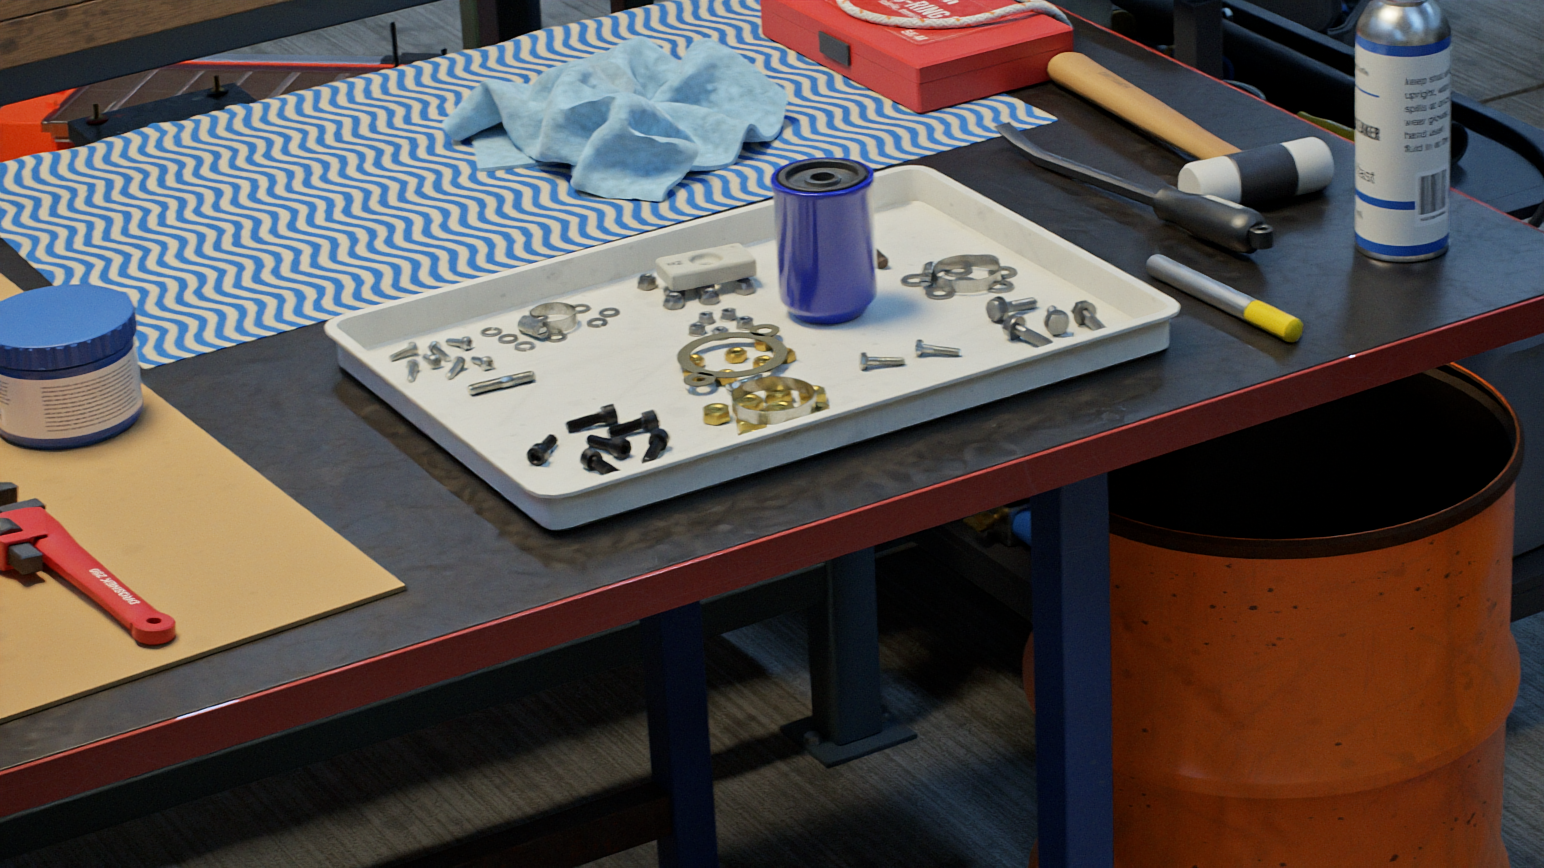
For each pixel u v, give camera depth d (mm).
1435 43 2541
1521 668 3716
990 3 3012
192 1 3007
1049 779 2668
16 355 2406
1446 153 2586
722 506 2319
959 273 2610
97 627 2208
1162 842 2838
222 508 2343
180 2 3002
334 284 2665
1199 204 2643
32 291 2483
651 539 2284
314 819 3580
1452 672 2794
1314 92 3573
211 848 3540
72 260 2735
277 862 3512
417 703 3385
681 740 3234
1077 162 2803
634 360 2512
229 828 3572
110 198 2843
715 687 3774
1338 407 3040
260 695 2134
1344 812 2798
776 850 3489
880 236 2683
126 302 2456
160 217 2801
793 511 2307
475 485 2363
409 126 2944
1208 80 2948
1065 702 2622
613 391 2469
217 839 3555
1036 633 2631
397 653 2172
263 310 2630
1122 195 2723
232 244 2744
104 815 3259
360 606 2224
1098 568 2594
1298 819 2797
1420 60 2542
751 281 2601
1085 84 2896
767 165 2827
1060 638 2604
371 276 2675
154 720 2112
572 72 2821
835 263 2519
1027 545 3641
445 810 3584
